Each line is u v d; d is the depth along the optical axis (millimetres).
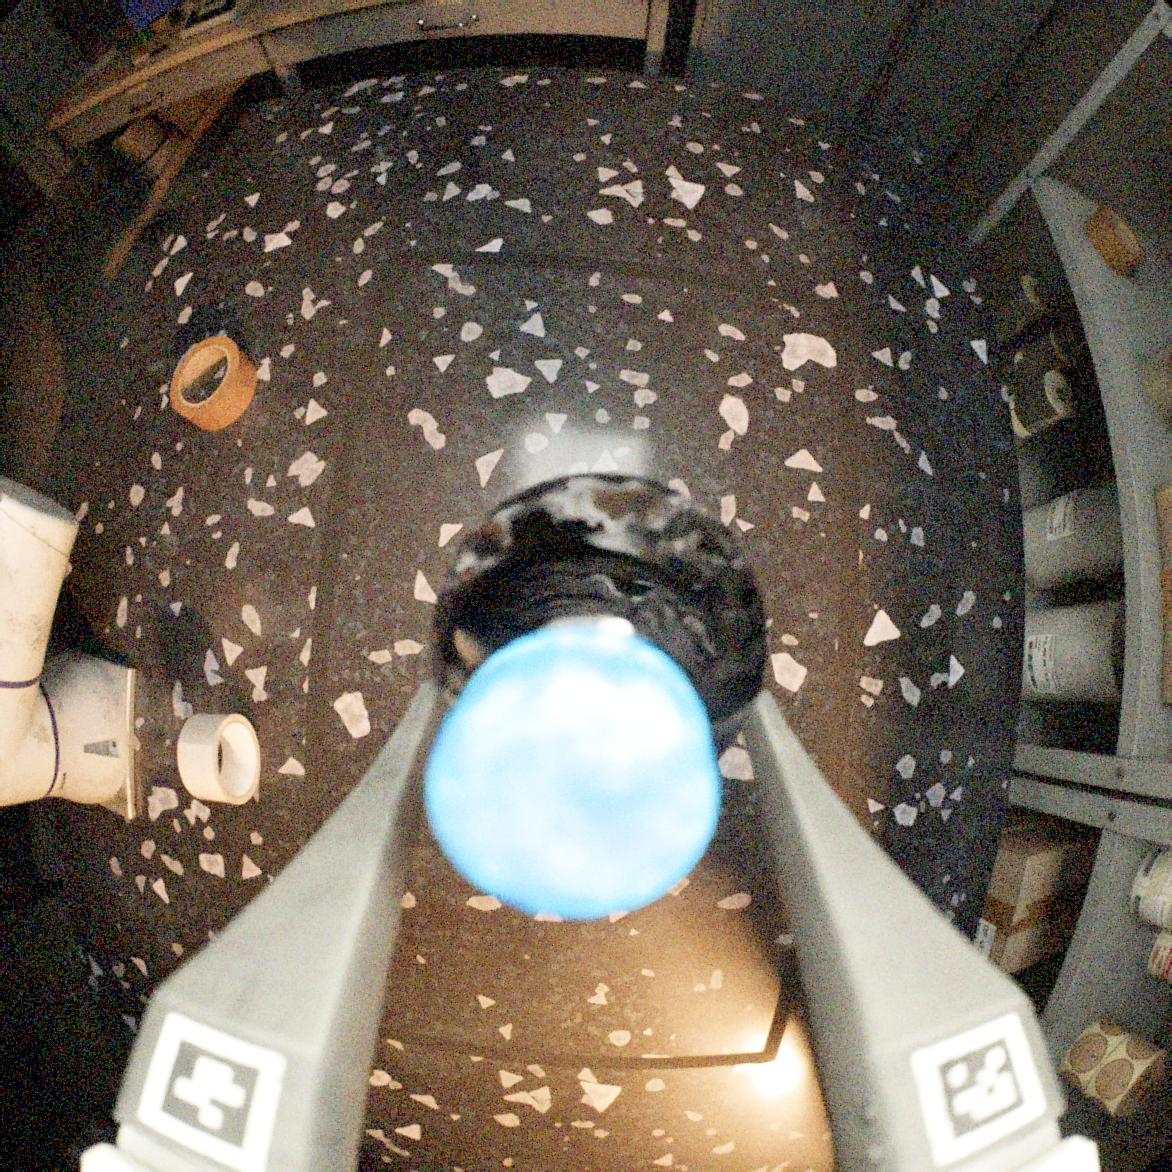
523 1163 457
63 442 1384
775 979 510
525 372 596
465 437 584
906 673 562
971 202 1225
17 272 1512
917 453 597
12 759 324
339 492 573
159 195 1329
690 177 645
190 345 597
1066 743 894
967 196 1238
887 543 581
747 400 598
